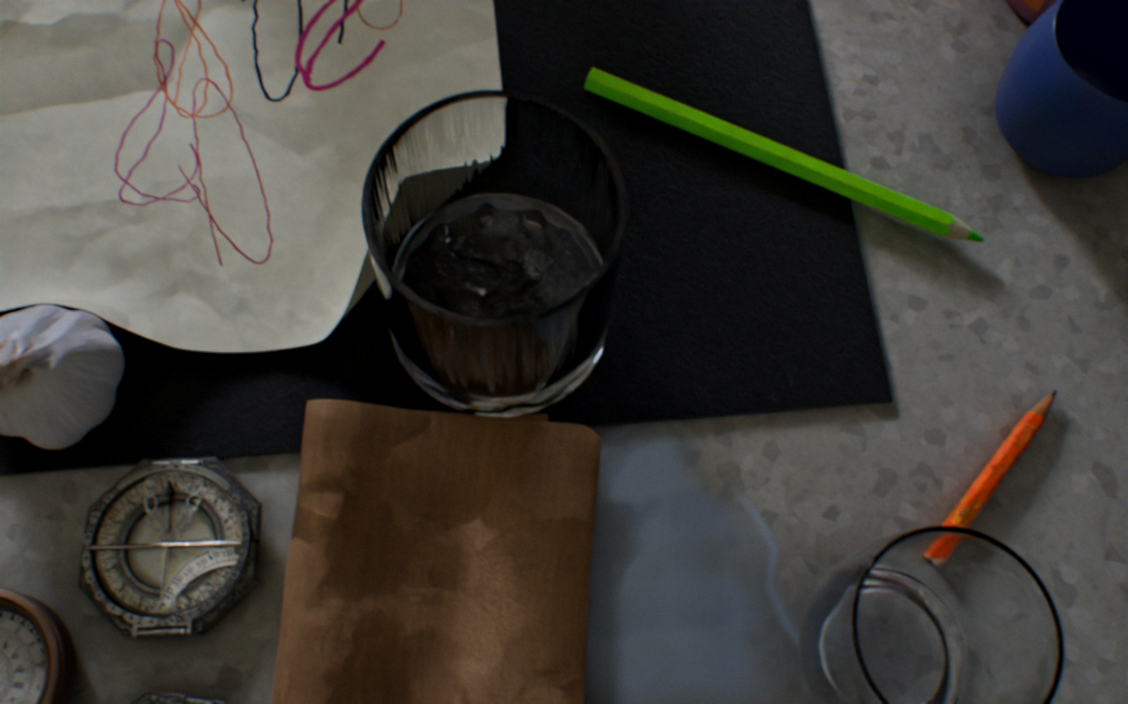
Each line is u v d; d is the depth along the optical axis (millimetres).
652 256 426
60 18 450
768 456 402
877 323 424
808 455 403
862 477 401
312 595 356
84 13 451
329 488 367
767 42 466
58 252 412
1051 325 428
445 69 451
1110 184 453
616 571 383
